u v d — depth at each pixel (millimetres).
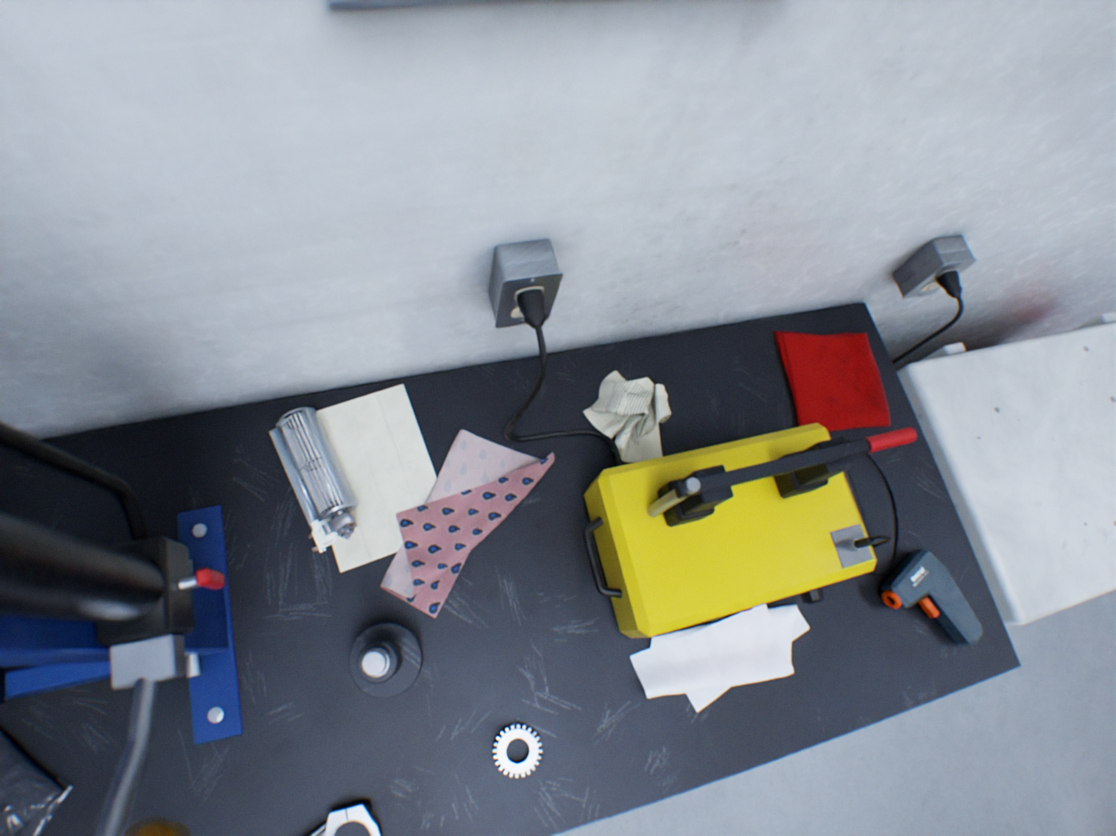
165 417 919
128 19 376
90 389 788
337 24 418
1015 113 705
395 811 771
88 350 705
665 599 793
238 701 786
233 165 511
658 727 851
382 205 607
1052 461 1161
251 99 456
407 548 891
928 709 1785
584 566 920
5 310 602
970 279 1208
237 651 813
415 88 486
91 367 740
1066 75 657
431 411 975
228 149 494
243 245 608
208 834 732
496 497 933
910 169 770
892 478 1043
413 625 857
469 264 742
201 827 733
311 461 863
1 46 369
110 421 886
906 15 527
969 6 532
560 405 1008
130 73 410
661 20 479
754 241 855
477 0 367
